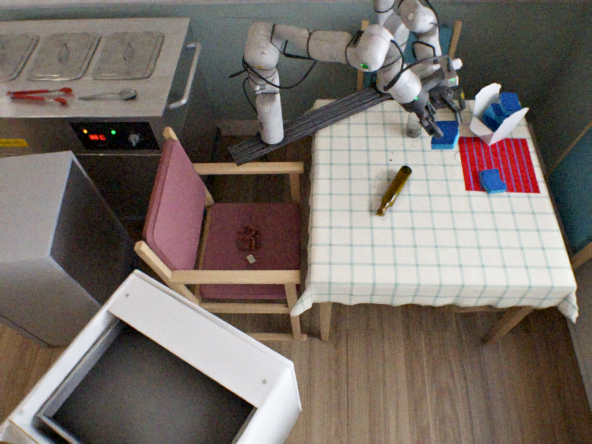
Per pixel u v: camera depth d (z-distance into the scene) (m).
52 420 1.299
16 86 1.920
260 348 1.311
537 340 2.164
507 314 1.901
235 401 1.342
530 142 1.854
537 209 1.678
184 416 1.324
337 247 1.622
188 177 1.792
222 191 2.707
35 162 1.742
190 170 1.827
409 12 1.289
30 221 1.594
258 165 1.913
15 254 1.524
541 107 2.620
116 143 1.948
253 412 1.273
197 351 1.311
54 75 1.936
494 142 1.851
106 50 2.012
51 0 2.187
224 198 2.679
